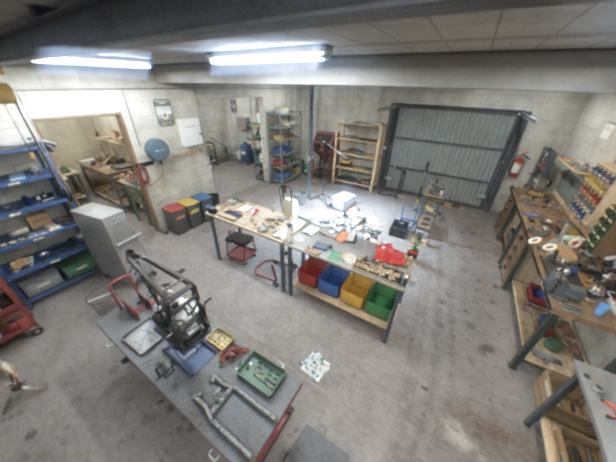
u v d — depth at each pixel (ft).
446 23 3.379
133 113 11.943
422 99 17.604
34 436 6.146
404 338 8.900
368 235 14.594
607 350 7.013
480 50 5.540
